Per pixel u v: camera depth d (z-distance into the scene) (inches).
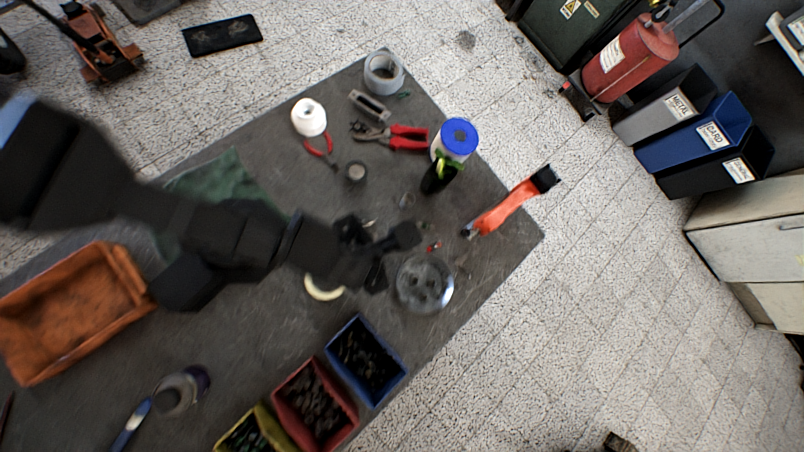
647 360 68.82
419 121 28.79
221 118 56.03
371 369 22.23
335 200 25.20
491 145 70.08
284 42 62.53
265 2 63.40
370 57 26.91
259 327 21.82
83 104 50.21
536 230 29.53
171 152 52.55
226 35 58.44
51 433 17.22
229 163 23.61
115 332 18.68
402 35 70.45
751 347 78.98
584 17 66.21
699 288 77.96
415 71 69.16
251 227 9.75
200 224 8.83
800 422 78.82
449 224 27.33
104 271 19.82
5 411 16.49
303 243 10.60
